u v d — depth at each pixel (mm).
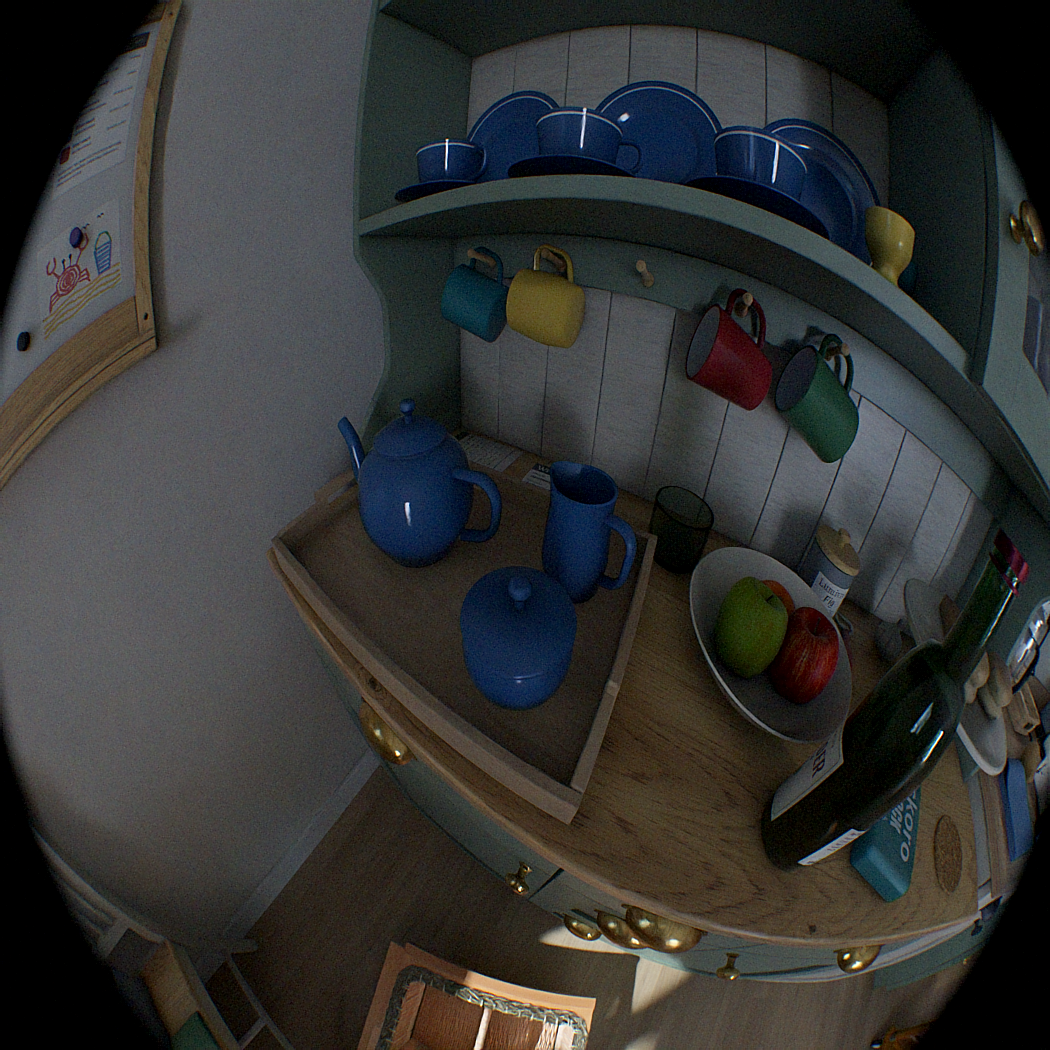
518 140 346
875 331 173
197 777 311
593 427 510
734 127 137
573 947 571
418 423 315
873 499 293
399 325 437
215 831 331
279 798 531
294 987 292
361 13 180
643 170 291
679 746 235
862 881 99
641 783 214
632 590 355
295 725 577
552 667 206
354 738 789
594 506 277
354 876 625
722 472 426
